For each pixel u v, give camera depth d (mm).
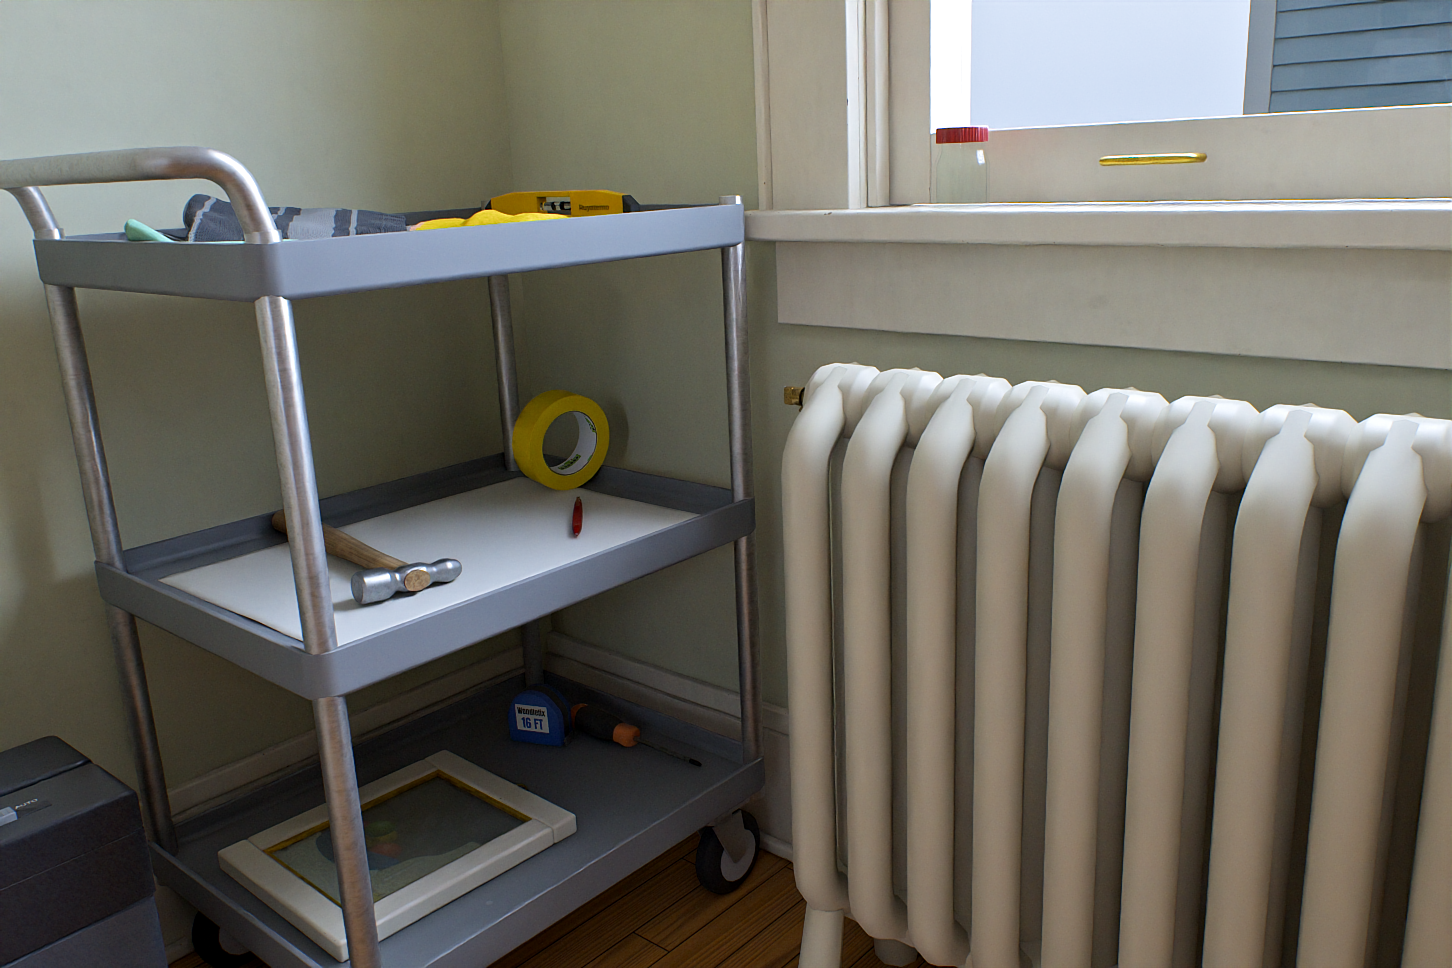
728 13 1271
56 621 1205
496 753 1446
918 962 1270
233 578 1161
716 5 1279
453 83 1469
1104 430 873
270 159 1306
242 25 1263
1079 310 1069
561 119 1474
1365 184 949
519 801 1291
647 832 1228
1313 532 826
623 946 1317
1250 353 980
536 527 1283
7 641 1173
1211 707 909
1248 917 842
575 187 1485
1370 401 946
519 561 1176
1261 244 917
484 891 1170
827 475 1034
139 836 979
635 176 1414
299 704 1428
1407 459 751
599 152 1444
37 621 1191
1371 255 906
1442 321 885
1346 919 795
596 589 1122
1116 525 912
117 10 1168
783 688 1444
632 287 1459
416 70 1428
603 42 1399
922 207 1172
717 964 1281
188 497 1290
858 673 1023
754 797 1373
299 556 891
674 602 1538
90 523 1152
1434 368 896
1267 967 915
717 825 1348
